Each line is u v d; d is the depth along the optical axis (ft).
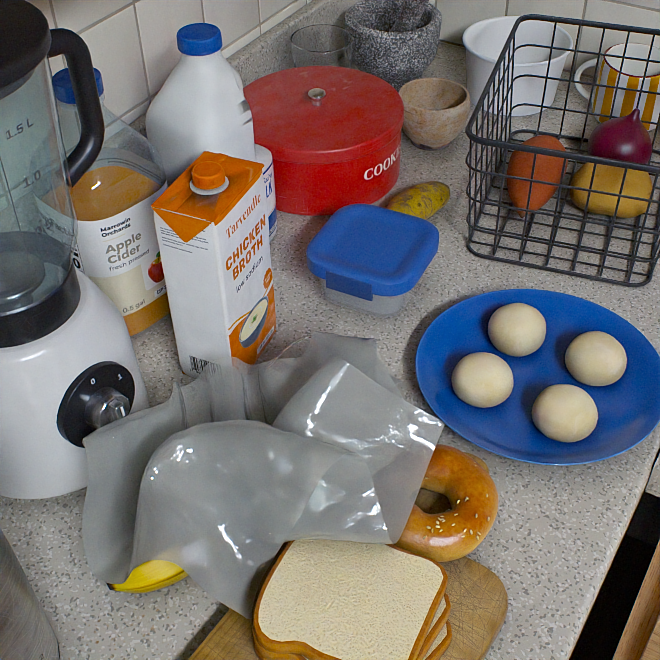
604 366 2.667
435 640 2.052
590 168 3.321
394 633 1.973
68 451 2.361
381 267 2.903
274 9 3.870
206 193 2.427
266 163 3.077
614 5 3.938
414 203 3.293
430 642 2.018
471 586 2.199
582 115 3.937
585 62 3.871
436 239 2.989
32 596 1.942
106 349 2.348
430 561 2.104
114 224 2.642
